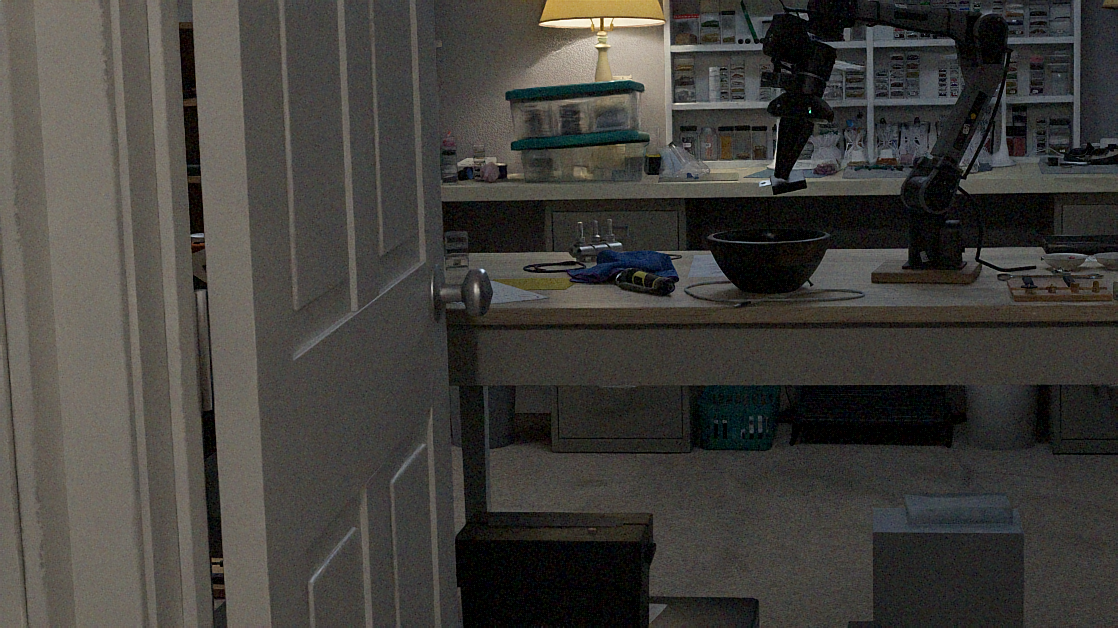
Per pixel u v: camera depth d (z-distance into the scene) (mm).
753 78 5980
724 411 5642
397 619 2071
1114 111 5863
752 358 3279
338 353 1805
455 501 5190
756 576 4452
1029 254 3739
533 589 3394
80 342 1398
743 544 4710
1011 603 3736
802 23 3343
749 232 3475
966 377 3234
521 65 6093
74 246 1388
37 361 1369
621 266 3544
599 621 3387
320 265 1749
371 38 1981
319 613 1730
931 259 3463
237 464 1549
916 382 3247
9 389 1362
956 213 5975
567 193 5556
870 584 4366
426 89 2241
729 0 5955
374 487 1950
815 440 5758
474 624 3420
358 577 1883
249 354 1534
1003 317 3175
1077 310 3156
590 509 5070
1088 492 5083
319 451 1730
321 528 1734
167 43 1435
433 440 2261
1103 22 5828
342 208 1835
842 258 3760
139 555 1420
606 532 3412
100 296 1390
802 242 3301
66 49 1366
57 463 1401
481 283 2256
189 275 1479
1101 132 5878
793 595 4305
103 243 1384
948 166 3435
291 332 1639
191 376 1482
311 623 1713
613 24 5831
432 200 2270
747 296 3336
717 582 4416
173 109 1447
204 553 1508
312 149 1725
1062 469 5328
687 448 5640
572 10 5693
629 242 5574
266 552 1558
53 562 1393
